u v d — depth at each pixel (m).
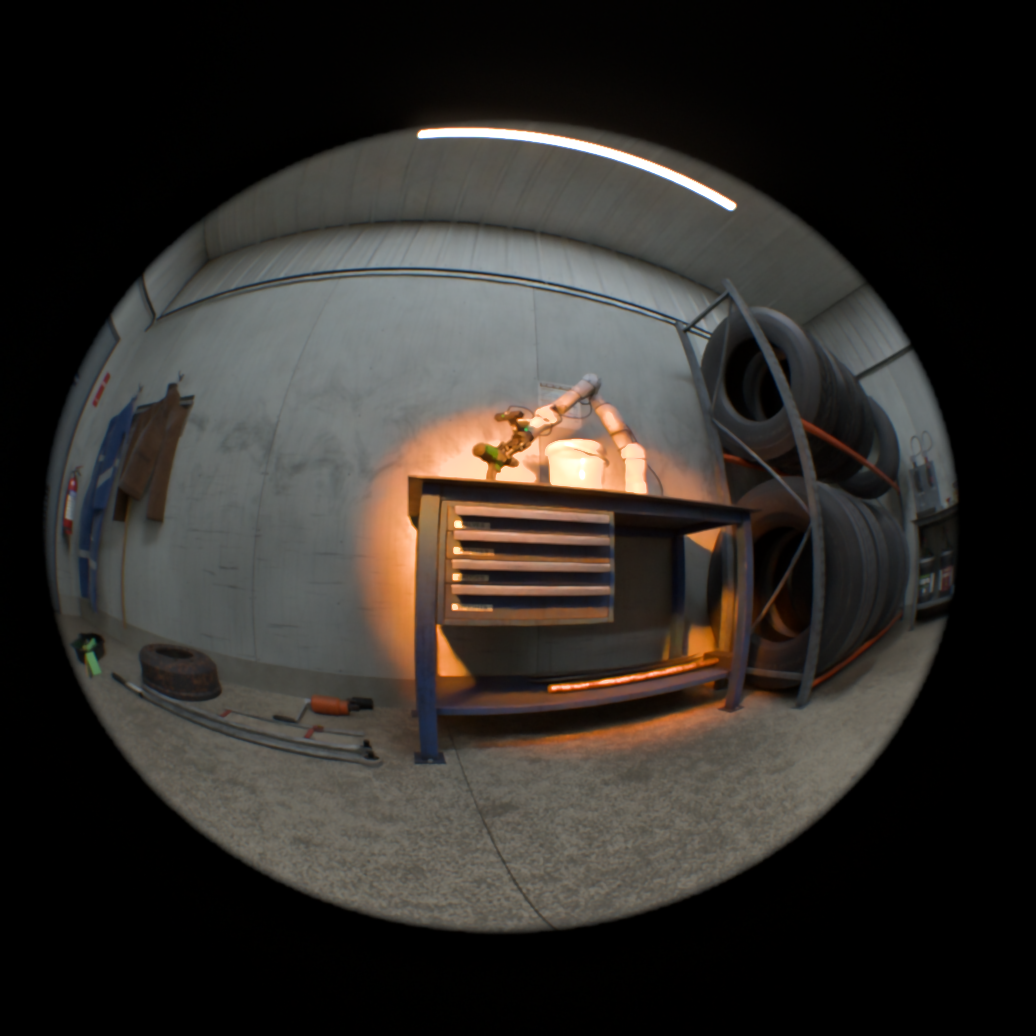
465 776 0.824
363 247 1.844
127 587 1.157
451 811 0.608
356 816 0.509
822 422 1.180
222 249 1.464
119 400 1.236
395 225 1.932
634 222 1.864
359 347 1.681
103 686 0.426
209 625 1.291
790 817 0.237
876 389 1.706
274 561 1.431
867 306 1.110
